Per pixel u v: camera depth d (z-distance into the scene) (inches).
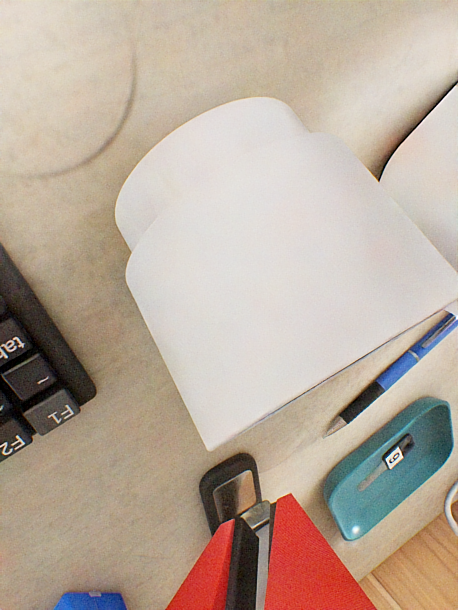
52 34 6.41
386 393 14.18
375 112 9.59
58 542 10.32
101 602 11.34
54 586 10.82
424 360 14.43
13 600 10.39
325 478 14.53
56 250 7.65
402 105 9.86
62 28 6.43
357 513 16.12
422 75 9.78
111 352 8.95
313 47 8.34
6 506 9.26
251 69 7.96
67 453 9.44
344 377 12.83
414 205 9.15
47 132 6.87
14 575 10.10
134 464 10.44
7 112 6.53
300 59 8.31
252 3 7.51
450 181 8.59
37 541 10.02
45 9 6.25
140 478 10.71
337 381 12.76
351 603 2.69
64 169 7.20
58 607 10.91
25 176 6.98
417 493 18.20
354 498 15.61
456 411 16.89
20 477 9.14
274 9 7.72
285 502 3.91
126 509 10.91
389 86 9.49
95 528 10.68
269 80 8.20
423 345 13.45
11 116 6.57
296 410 12.42
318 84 8.69
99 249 7.99
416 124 10.26
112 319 8.67
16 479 9.11
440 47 9.70
